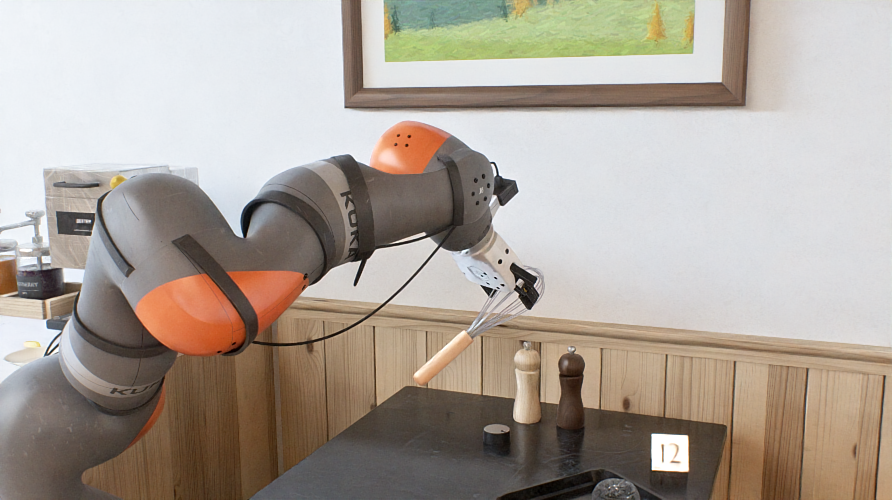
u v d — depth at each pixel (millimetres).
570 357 1705
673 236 1775
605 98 1754
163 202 940
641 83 1739
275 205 1036
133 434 1240
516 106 1830
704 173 1732
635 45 1730
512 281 1358
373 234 1087
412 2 1891
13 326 1957
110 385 1065
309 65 2022
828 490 1729
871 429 1679
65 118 2322
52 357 1229
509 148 1874
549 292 1895
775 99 1660
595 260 1845
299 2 2004
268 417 2189
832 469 1719
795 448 1739
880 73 1587
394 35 1919
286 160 2088
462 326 1961
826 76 1621
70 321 1068
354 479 1503
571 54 1781
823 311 1692
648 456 1586
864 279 1655
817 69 1625
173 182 968
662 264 1793
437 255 1980
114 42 2220
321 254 1040
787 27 1632
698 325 1786
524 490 1408
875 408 1670
